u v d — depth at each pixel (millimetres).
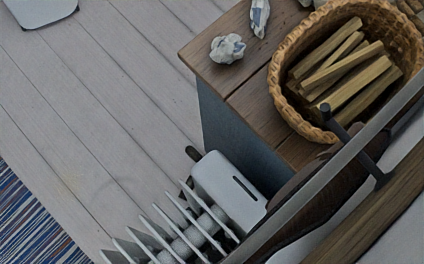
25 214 1709
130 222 1708
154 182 1741
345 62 879
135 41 1868
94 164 1757
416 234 250
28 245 1683
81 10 1903
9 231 1694
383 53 909
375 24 934
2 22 1896
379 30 940
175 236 1697
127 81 1830
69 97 1817
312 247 569
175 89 1822
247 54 994
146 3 1907
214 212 1130
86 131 1786
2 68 1848
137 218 1712
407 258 228
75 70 1842
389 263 247
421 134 611
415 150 368
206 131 1451
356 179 384
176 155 1764
